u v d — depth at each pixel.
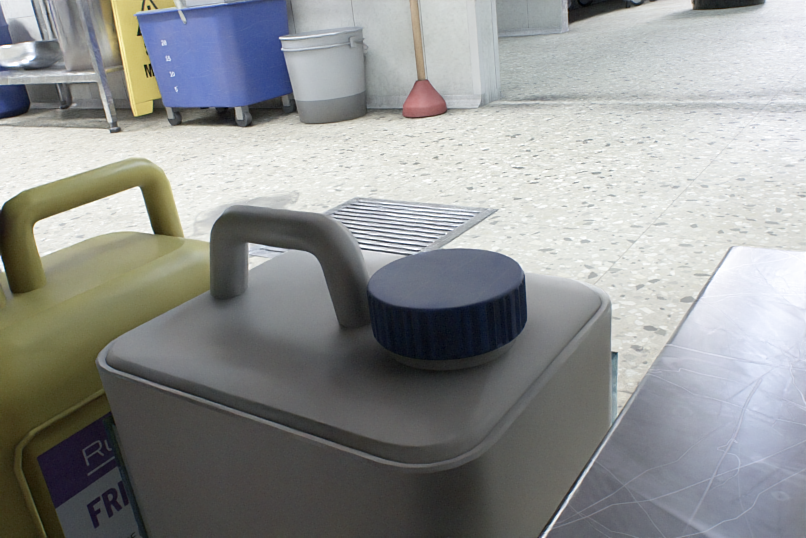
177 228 0.457
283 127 2.164
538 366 0.260
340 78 2.093
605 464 0.199
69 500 0.352
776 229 0.980
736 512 0.177
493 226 1.122
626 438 0.209
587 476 0.196
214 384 0.270
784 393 0.221
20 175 1.936
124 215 1.434
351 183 1.464
